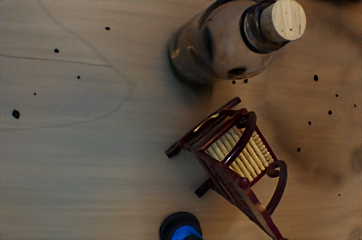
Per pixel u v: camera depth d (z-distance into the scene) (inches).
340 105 9.38
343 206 9.74
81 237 7.29
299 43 8.75
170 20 7.58
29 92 6.73
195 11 7.76
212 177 6.55
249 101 8.38
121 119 7.40
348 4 9.27
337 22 9.16
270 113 8.58
